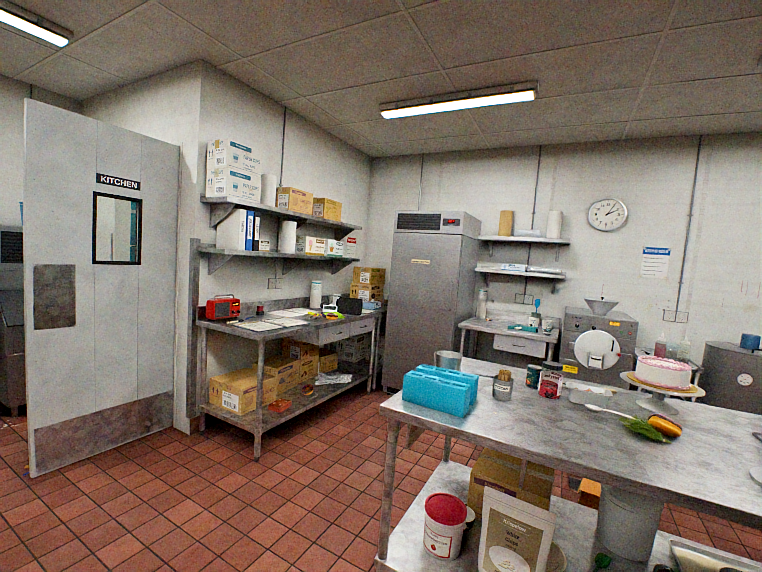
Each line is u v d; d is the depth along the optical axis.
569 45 1.940
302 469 2.329
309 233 3.600
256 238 2.646
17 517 1.698
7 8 1.861
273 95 2.890
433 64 2.256
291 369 3.080
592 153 3.336
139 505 1.872
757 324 2.816
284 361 3.090
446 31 1.918
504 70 2.255
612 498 1.506
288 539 1.740
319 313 3.269
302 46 2.165
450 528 1.383
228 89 2.598
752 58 1.873
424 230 3.406
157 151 2.401
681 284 3.042
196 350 2.610
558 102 2.619
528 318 3.647
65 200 1.983
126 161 2.239
